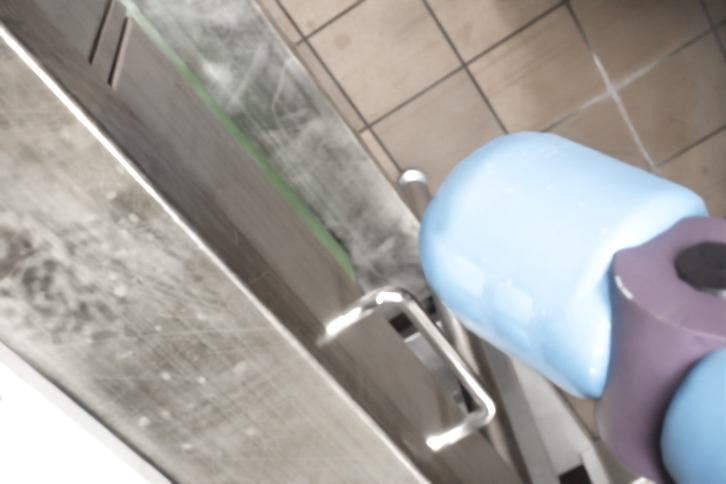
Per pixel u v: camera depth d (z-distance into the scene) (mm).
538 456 1025
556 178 80
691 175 1350
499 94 1240
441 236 84
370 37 1173
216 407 418
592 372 75
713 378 64
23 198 349
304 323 422
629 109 1277
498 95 1240
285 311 408
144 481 419
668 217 75
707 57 1247
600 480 1408
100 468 408
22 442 394
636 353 70
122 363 398
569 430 1433
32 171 343
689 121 1299
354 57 1185
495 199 81
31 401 383
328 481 454
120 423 416
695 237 74
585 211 76
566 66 1229
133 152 352
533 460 1025
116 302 380
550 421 1417
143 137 369
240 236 408
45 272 368
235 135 927
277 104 959
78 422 398
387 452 448
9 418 386
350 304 530
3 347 380
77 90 337
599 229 75
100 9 441
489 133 1270
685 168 1342
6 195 347
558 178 80
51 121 333
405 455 453
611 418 76
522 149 84
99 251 366
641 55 1234
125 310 383
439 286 86
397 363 577
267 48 924
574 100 1259
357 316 525
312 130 980
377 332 574
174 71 492
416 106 1234
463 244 82
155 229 363
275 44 923
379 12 1157
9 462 400
